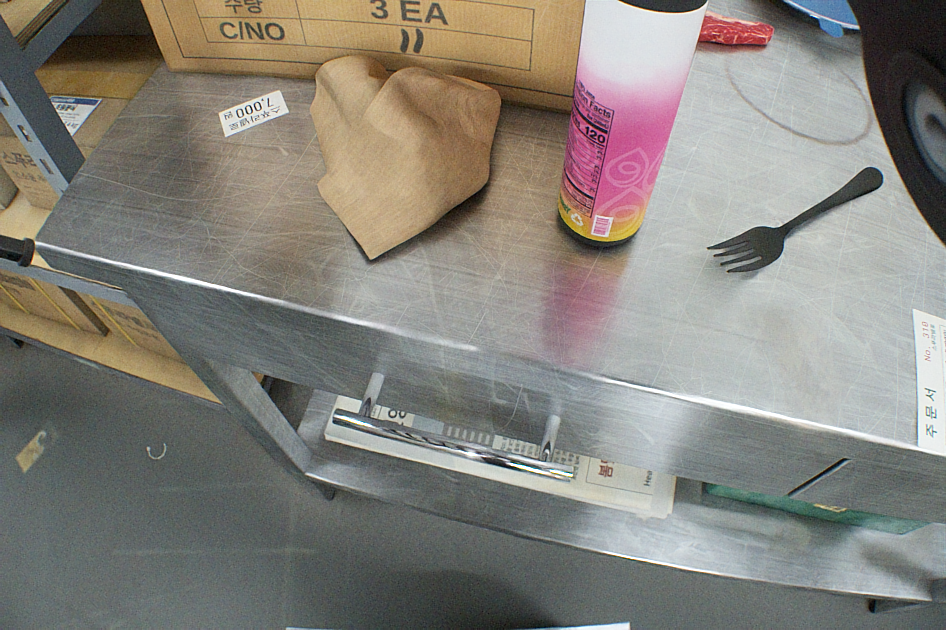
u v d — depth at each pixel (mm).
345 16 394
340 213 387
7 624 999
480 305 355
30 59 446
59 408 1243
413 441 424
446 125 372
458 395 445
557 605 1047
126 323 1067
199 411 1239
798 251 370
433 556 1096
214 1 399
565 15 356
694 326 346
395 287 362
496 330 347
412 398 475
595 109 285
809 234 376
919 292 354
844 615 991
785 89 448
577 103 297
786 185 397
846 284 357
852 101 445
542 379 350
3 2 460
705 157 409
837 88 453
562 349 341
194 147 426
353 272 368
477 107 393
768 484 444
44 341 1191
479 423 484
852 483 404
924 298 351
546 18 361
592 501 906
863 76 464
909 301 350
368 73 353
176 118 444
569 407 412
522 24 370
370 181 380
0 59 410
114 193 409
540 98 421
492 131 403
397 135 351
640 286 359
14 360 1305
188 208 397
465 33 387
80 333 1198
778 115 432
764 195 392
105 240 388
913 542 846
